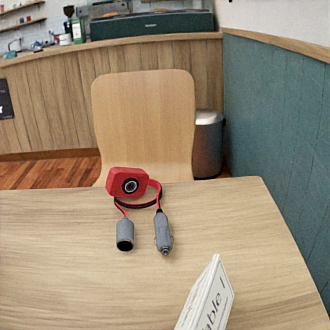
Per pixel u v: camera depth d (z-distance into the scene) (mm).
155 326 245
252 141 1241
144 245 354
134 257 336
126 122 1043
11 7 3480
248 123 1292
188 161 1051
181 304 268
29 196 472
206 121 1646
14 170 2143
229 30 1424
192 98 987
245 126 1356
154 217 380
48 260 333
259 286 276
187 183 478
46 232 384
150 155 1066
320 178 597
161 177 1043
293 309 238
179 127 1022
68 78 1928
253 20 1034
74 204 445
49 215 421
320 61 538
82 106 2034
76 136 2155
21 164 2232
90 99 2007
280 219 371
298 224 732
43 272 313
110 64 1878
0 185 1935
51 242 364
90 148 2216
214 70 1878
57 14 3710
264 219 376
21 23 3547
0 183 1963
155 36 1739
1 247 351
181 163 1056
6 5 3570
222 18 1675
